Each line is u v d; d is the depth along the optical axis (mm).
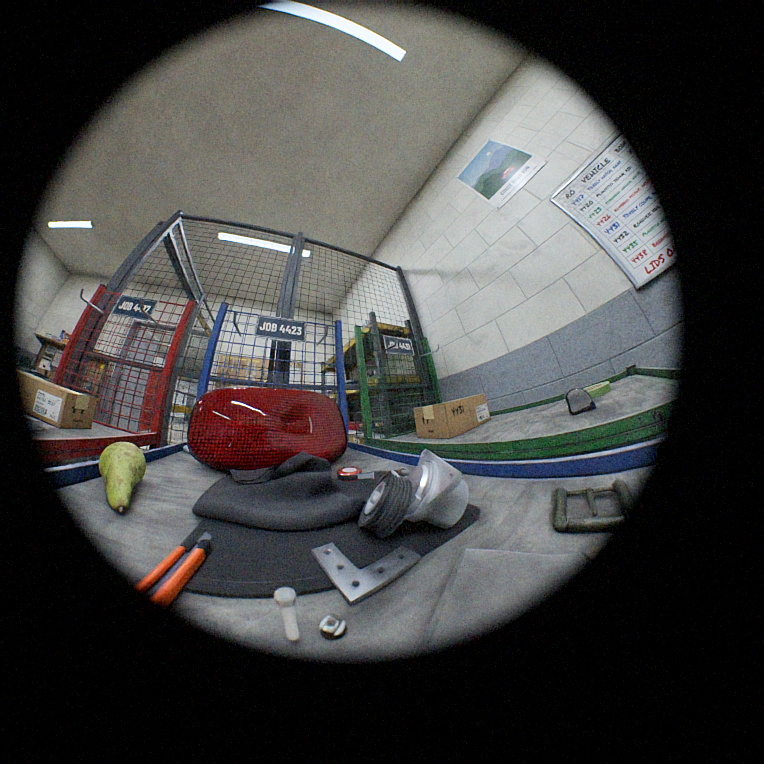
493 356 743
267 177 1213
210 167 973
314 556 70
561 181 350
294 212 1597
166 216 1213
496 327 747
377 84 591
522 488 97
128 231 1125
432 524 96
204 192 1161
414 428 1042
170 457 220
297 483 175
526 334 596
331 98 687
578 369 361
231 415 320
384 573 50
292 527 100
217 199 1271
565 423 187
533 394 519
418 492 100
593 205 248
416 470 128
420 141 985
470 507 103
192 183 1037
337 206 1589
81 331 260
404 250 1578
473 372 836
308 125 865
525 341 597
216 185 1143
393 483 113
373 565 58
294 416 393
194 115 534
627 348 190
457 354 956
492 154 661
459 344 953
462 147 877
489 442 245
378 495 116
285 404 383
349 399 2139
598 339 299
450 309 1048
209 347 523
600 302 294
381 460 351
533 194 504
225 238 1655
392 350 918
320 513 120
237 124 730
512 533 52
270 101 638
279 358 724
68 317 900
